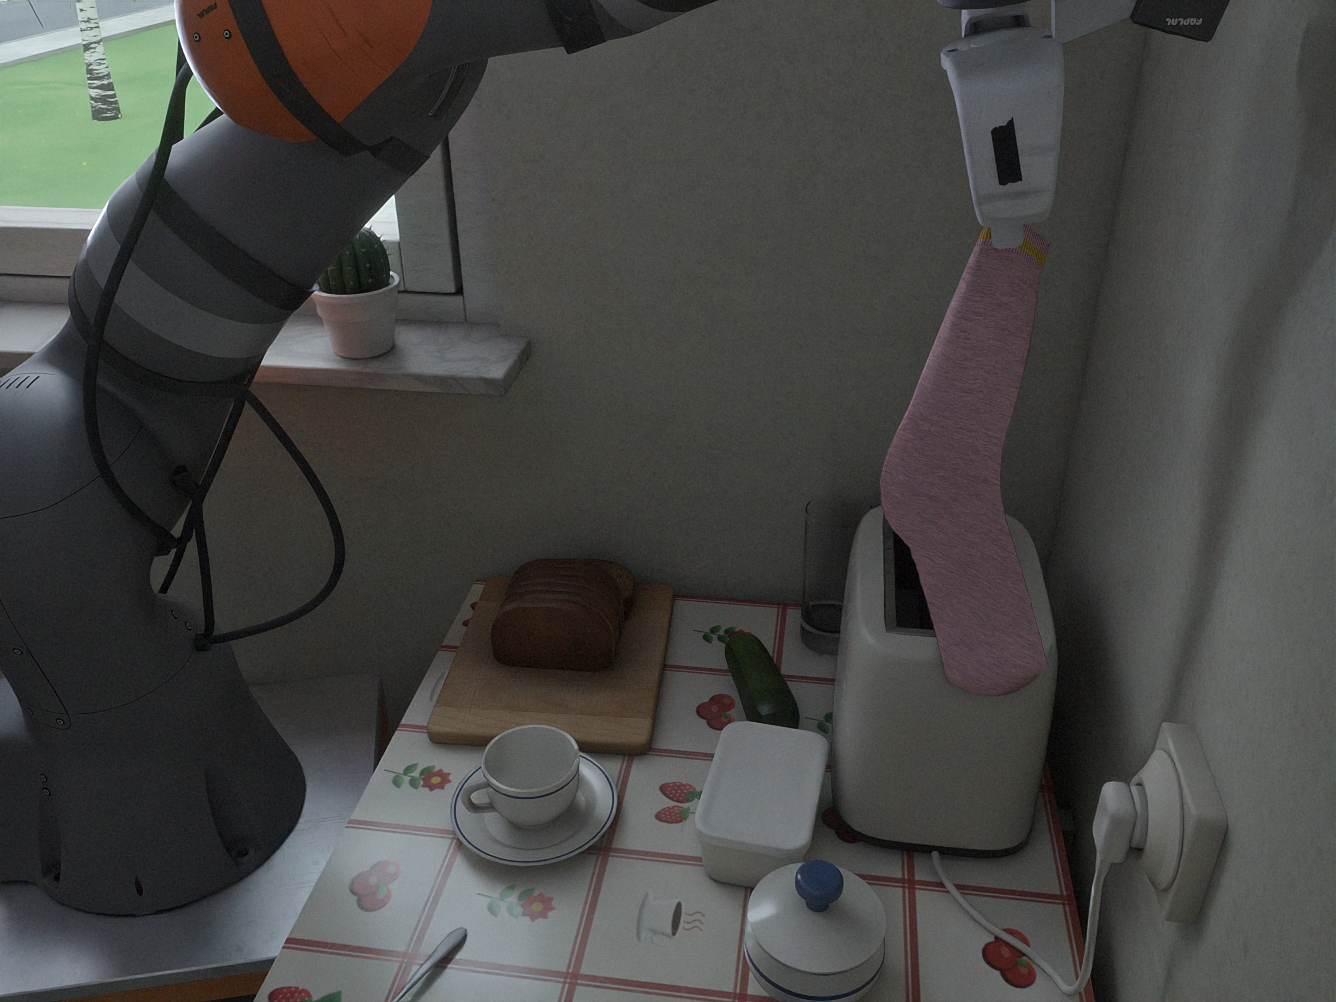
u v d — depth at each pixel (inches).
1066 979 31.60
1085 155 37.75
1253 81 25.98
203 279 28.80
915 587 40.10
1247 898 23.12
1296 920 20.79
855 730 34.17
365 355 41.93
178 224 28.21
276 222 29.21
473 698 41.22
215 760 38.53
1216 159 28.23
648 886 34.53
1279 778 22.00
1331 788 19.79
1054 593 43.94
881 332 41.77
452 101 28.79
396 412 46.37
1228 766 24.69
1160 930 28.45
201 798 38.27
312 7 23.29
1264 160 24.99
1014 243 26.27
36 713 35.88
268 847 40.29
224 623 53.31
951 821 34.47
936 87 37.38
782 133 38.80
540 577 42.50
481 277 44.22
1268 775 22.53
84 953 36.84
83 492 31.95
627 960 32.23
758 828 33.53
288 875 39.66
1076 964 32.02
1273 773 22.29
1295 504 22.15
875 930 29.87
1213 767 25.60
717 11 37.20
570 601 41.31
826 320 41.85
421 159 30.53
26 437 31.58
